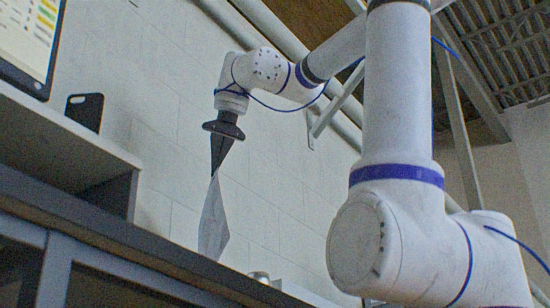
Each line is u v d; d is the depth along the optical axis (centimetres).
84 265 76.0
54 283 70.4
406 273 85.6
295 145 270.8
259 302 100.9
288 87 161.9
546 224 836.9
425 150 95.9
